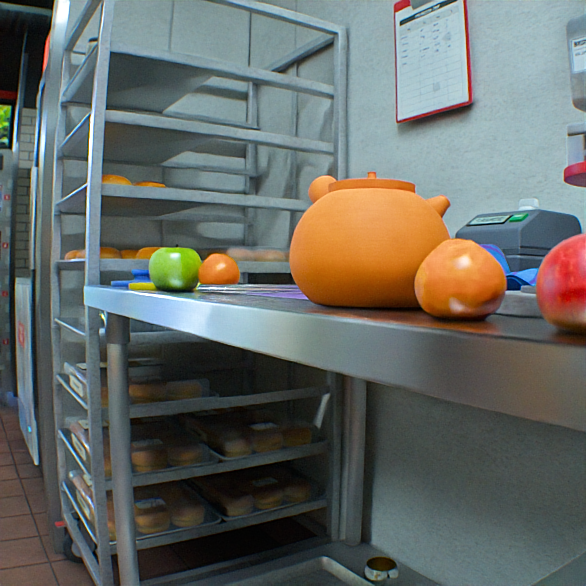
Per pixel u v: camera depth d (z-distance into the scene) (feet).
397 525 4.316
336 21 4.962
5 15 18.291
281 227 5.785
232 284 2.276
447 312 1.121
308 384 5.386
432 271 1.127
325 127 5.130
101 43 3.612
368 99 4.609
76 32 4.576
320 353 1.280
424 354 1.007
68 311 5.368
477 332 0.913
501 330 0.928
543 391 0.796
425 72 3.923
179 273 2.438
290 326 1.386
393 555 4.344
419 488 4.123
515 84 3.373
